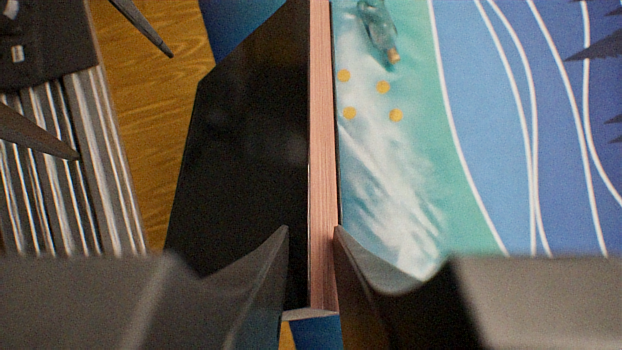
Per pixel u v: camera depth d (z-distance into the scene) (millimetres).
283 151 179
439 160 502
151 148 511
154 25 527
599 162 498
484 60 514
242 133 218
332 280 145
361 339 83
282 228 137
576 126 503
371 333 71
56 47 478
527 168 499
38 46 473
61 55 477
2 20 443
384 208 497
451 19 520
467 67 513
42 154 471
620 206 492
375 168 502
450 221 494
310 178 157
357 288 86
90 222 486
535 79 510
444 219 494
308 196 152
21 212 464
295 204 157
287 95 196
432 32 519
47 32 480
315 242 146
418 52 517
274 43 233
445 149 503
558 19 518
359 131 507
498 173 499
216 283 76
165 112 515
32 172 493
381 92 511
